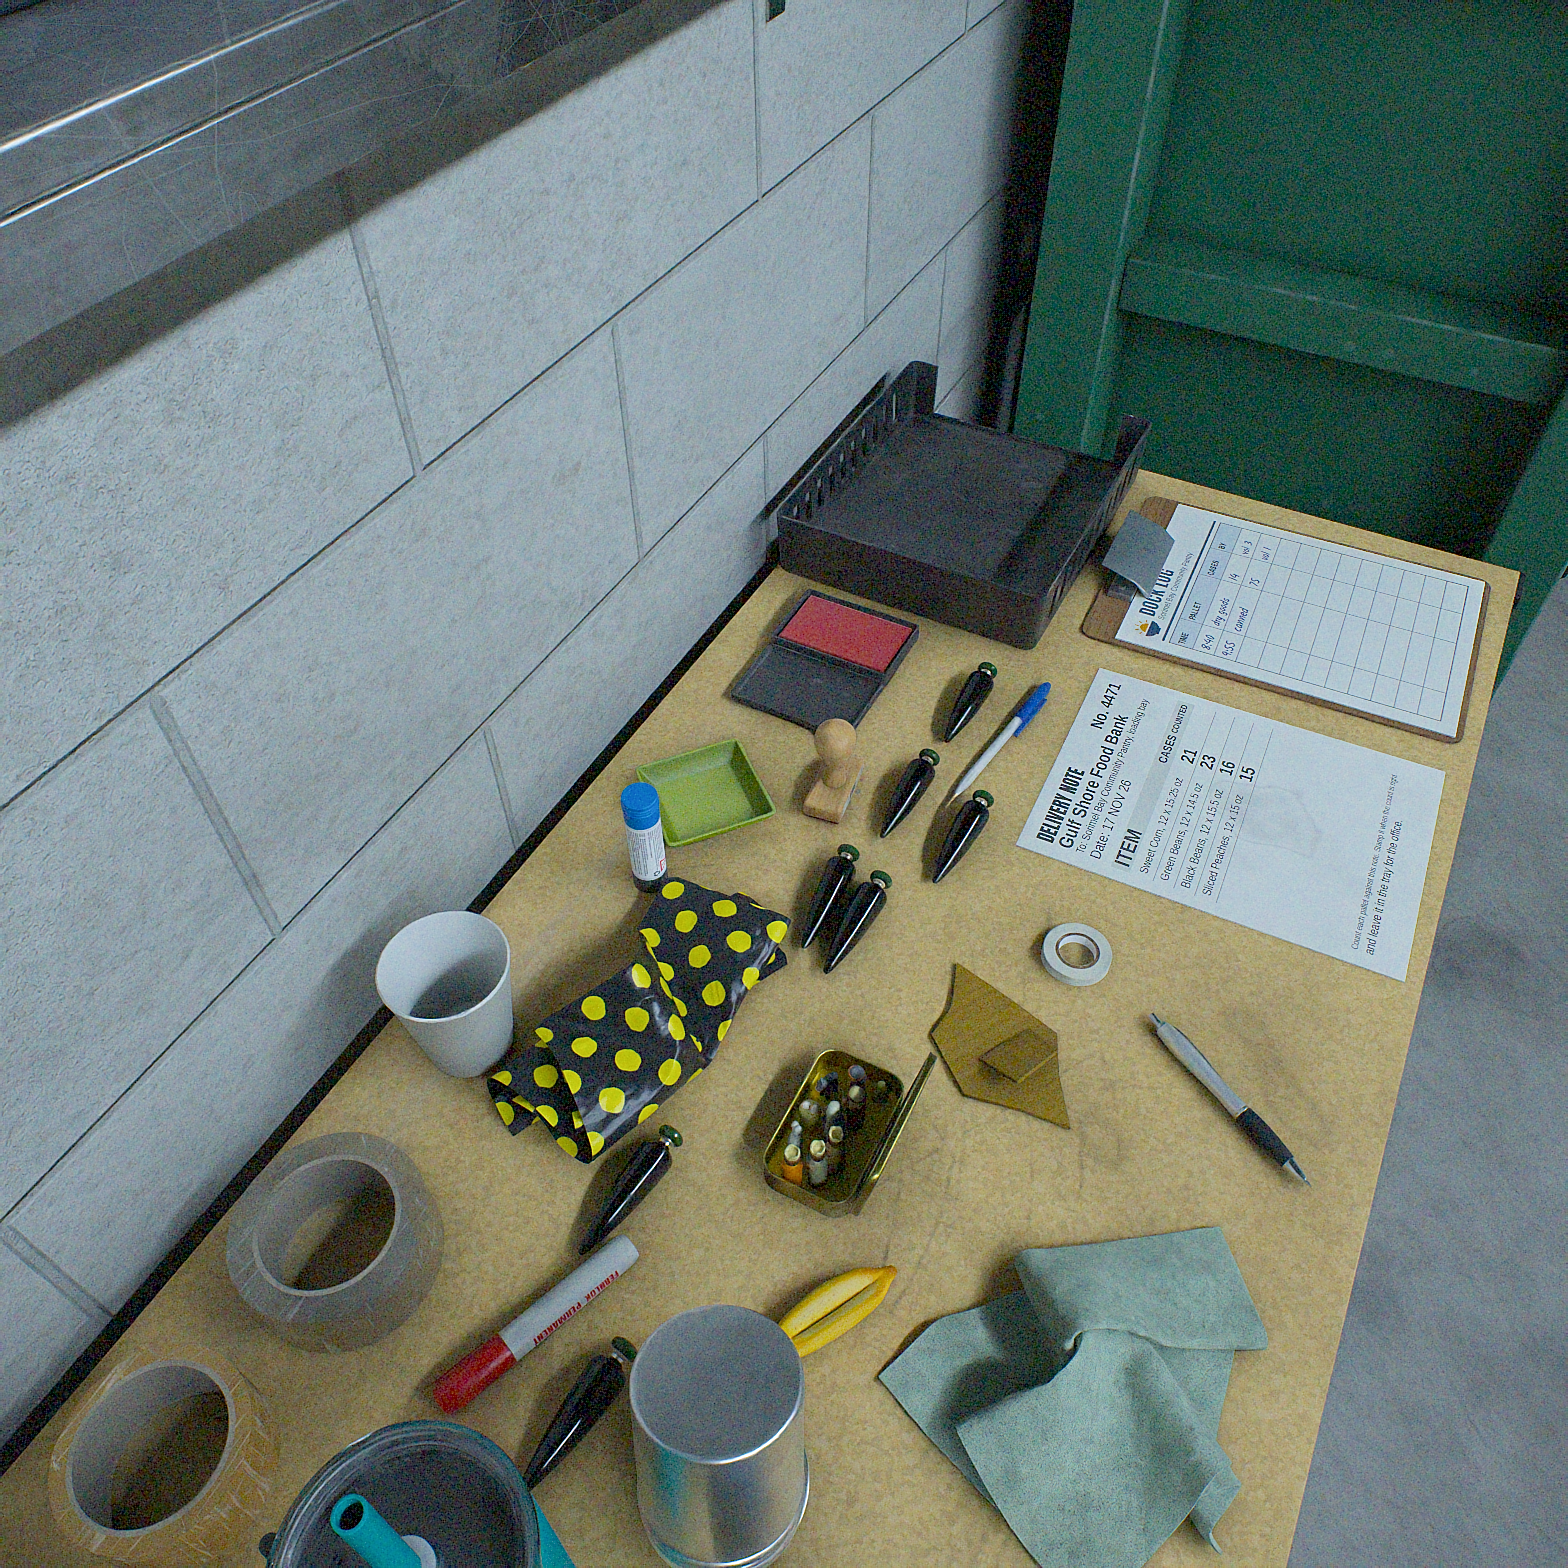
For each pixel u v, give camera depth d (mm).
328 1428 687
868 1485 664
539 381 800
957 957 885
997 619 1084
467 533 789
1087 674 1076
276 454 629
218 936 714
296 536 661
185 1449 681
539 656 914
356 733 760
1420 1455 1483
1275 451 1511
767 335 1057
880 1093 803
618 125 781
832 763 946
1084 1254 731
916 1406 686
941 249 1345
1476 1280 1618
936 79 1180
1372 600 1128
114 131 250
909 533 1204
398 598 751
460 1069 813
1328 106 1247
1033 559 1175
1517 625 1401
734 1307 630
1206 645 1091
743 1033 847
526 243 742
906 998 863
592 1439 681
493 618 846
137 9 280
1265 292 1323
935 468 1275
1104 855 942
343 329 640
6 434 502
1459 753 1008
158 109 256
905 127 1156
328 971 819
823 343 1161
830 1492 662
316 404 641
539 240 752
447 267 691
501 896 927
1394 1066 823
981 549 1186
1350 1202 763
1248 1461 669
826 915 893
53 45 266
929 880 931
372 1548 380
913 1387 693
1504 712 2298
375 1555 385
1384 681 1058
